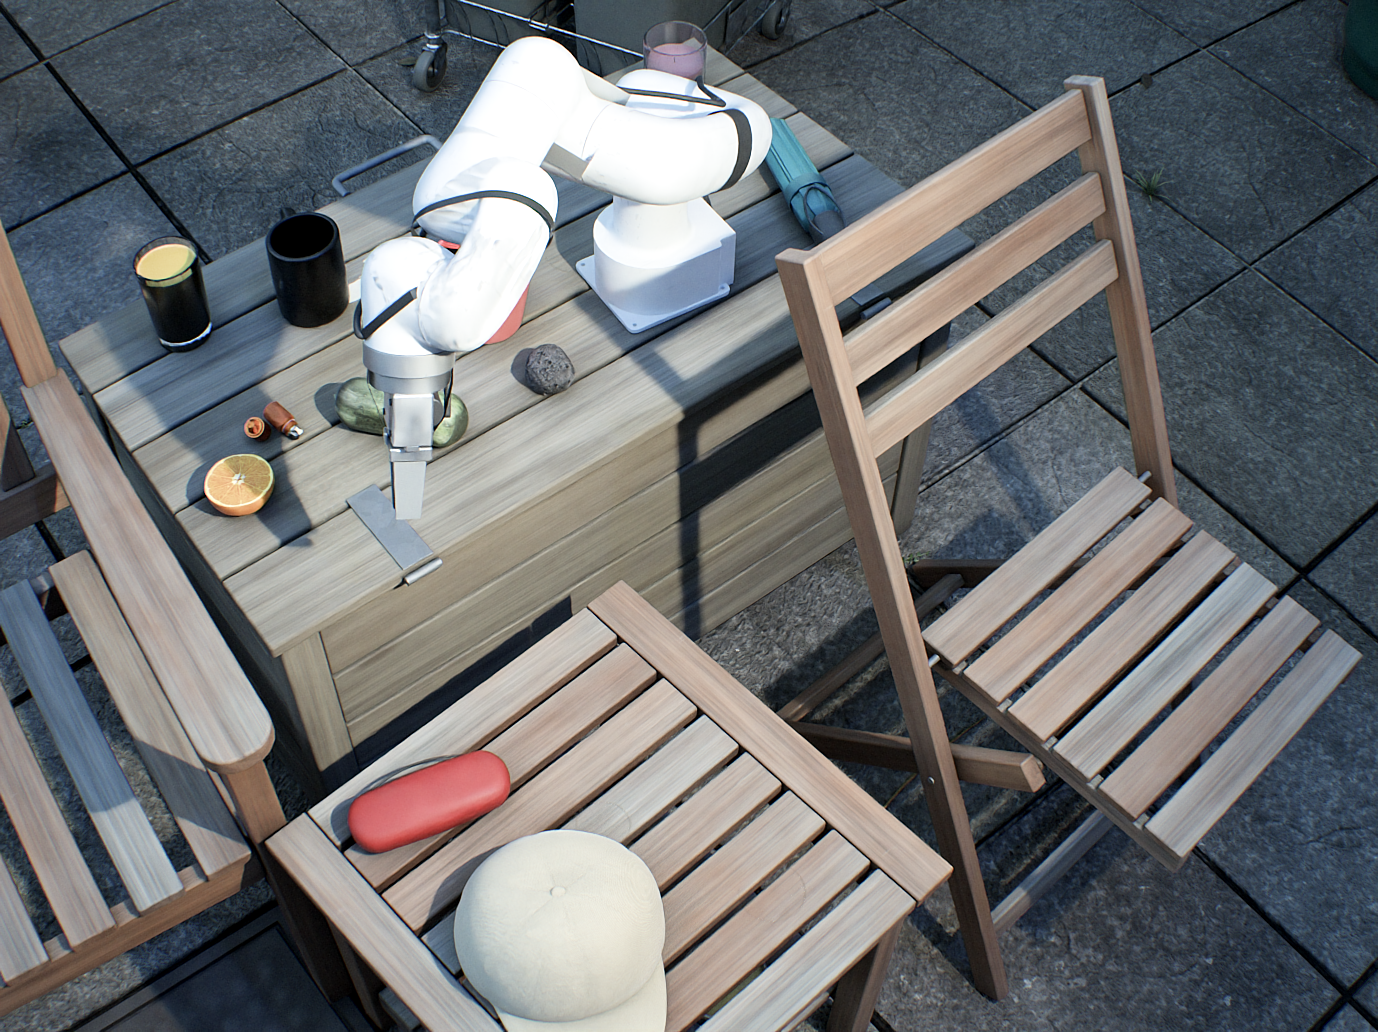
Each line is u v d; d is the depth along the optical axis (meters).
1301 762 2.056
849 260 1.404
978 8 3.152
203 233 2.678
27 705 2.075
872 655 2.058
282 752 1.918
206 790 1.551
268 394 1.708
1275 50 3.115
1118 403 2.464
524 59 1.346
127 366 1.733
